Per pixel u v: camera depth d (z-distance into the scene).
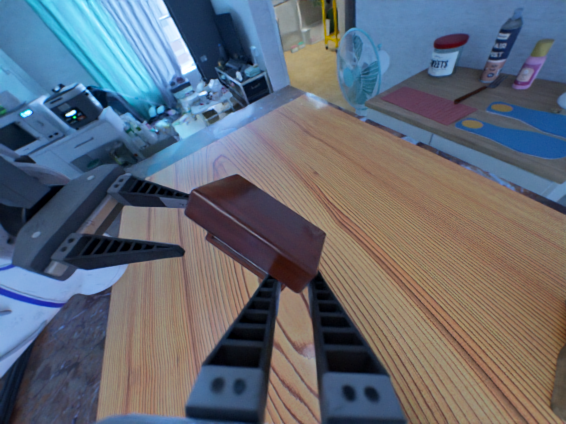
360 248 0.408
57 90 1.475
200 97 2.760
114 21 3.083
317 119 0.761
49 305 0.267
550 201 0.366
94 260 0.150
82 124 1.567
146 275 0.517
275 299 0.110
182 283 0.472
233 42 2.779
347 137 0.643
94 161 1.861
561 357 0.247
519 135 0.510
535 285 0.298
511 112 0.565
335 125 0.703
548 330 0.266
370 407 0.060
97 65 3.322
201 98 2.769
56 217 0.160
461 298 0.313
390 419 0.057
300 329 0.348
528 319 0.278
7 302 0.235
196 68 3.546
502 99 0.616
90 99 1.592
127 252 0.147
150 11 3.198
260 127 0.845
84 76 3.428
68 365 0.425
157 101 3.964
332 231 0.449
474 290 0.315
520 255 0.326
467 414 0.242
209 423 0.052
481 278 0.322
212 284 0.449
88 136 1.645
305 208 0.511
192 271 0.486
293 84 3.203
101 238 0.155
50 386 0.407
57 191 0.180
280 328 0.358
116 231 0.675
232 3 2.455
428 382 0.268
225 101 2.817
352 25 2.685
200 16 3.111
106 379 0.383
